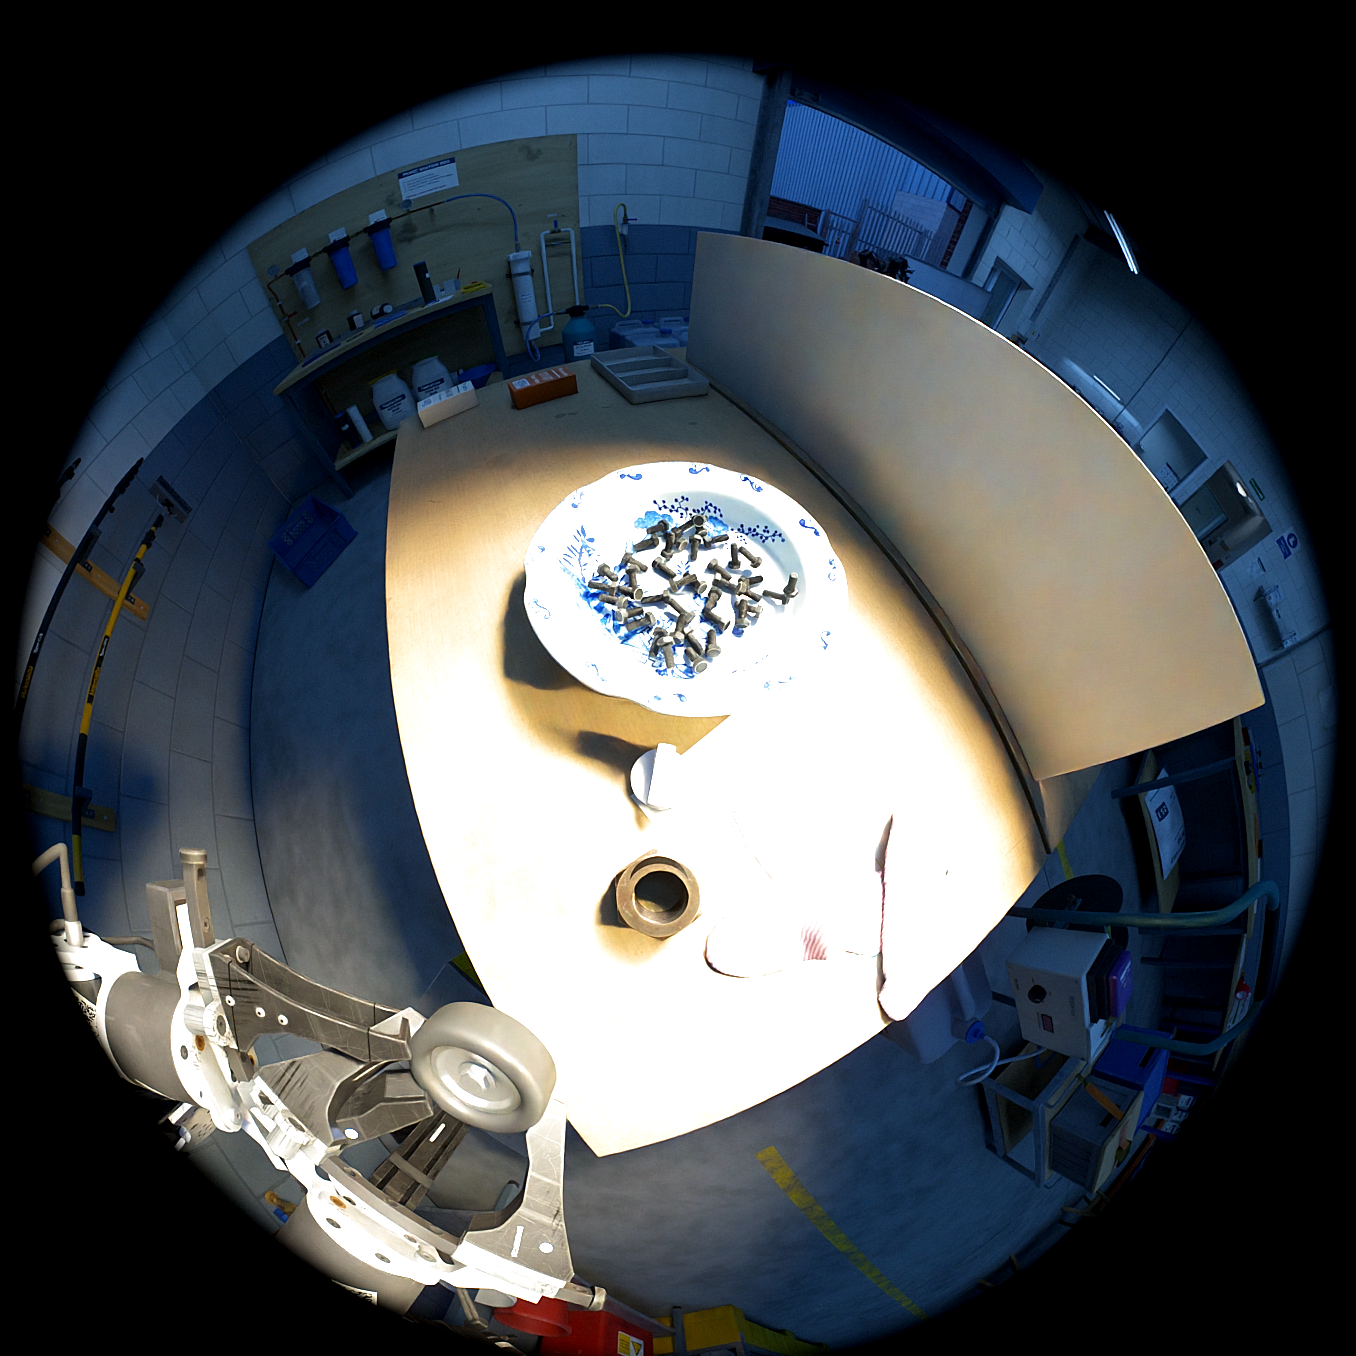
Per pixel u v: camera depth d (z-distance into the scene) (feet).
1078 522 0.581
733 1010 0.790
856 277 0.662
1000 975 2.927
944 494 0.995
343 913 2.795
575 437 1.463
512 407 1.583
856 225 8.719
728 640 1.088
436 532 1.232
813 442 1.441
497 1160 1.928
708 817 0.958
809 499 1.394
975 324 0.482
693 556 1.158
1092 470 0.458
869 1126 2.285
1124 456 0.343
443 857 0.869
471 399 1.544
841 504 1.407
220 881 1.959
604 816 0.943
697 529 1.176
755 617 1.093
